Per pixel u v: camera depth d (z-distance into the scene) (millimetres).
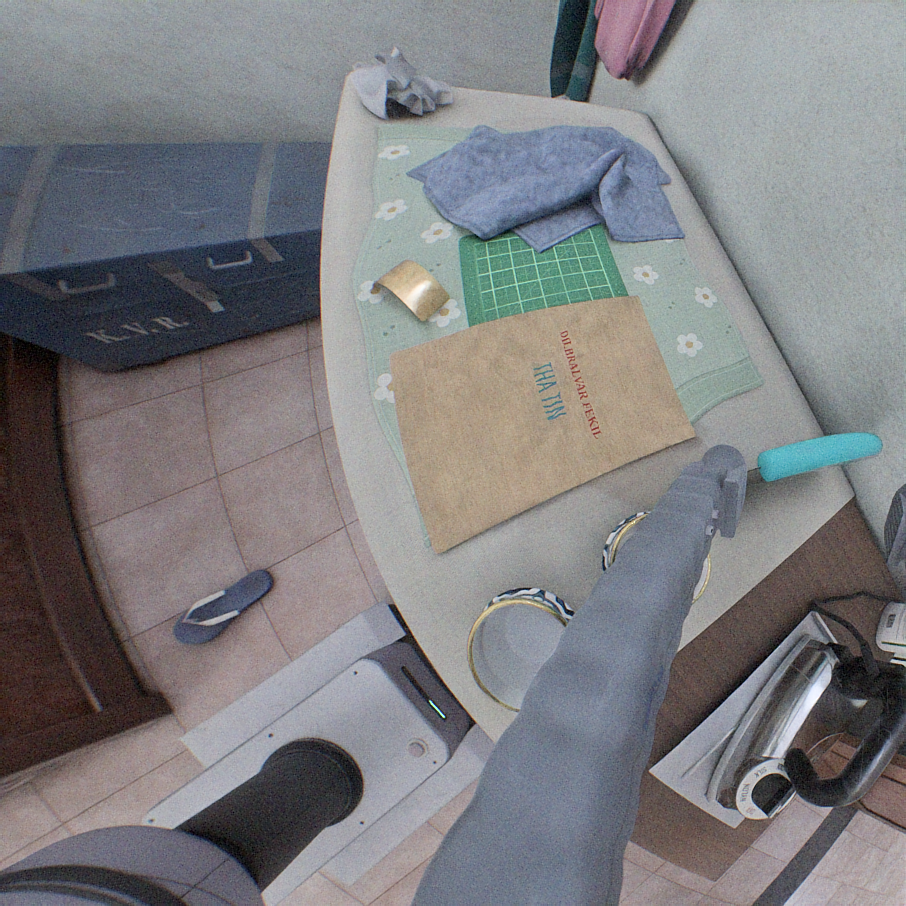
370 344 89
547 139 171
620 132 296
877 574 467
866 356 370
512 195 158
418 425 124
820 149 264
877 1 116
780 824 828
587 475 225
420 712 219
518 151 152
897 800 619
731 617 296
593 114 259
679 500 137
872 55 164
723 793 187
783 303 406
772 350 422
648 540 104
